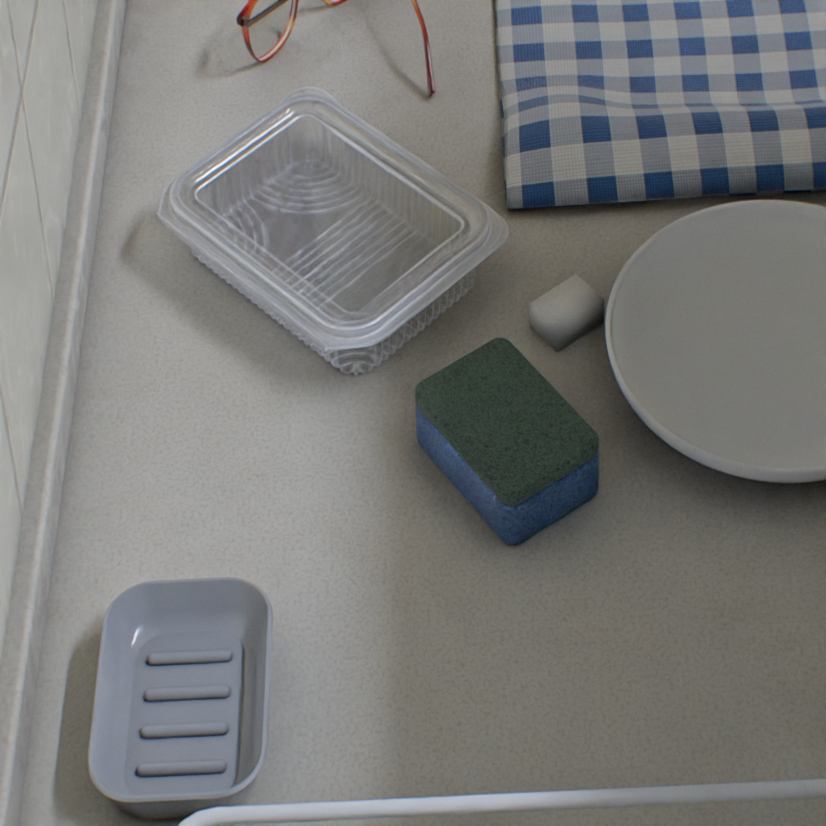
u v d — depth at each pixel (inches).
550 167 55.37
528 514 47.83
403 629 46.77
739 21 59.92
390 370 51.98
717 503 48.70
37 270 50.27
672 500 48.83
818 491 48.79
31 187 49.89
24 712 44.73
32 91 50.38
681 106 56.91
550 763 44.29
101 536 48.94
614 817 43.36
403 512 48.98
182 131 58.34
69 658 46.68
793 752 44.18
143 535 48.90
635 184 55.11
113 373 52.37
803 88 57.73
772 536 47.99
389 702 45.50
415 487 49.46
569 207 55.55
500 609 47.00
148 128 58.50
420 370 51.93
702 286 52.81
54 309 52.04
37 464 48.70
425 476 49.67
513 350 50.23
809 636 46.11
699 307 52.33
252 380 51.98
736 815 43.25
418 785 44.09
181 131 58.34
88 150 55.94
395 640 46.58
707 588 47.11
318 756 44.68
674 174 55.11
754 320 51.95
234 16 61.64
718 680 45.47
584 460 48.15
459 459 48.65
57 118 53.44
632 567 47.60
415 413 51.00
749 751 44.25
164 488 49.81
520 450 48.14
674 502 48.78
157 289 54.26
